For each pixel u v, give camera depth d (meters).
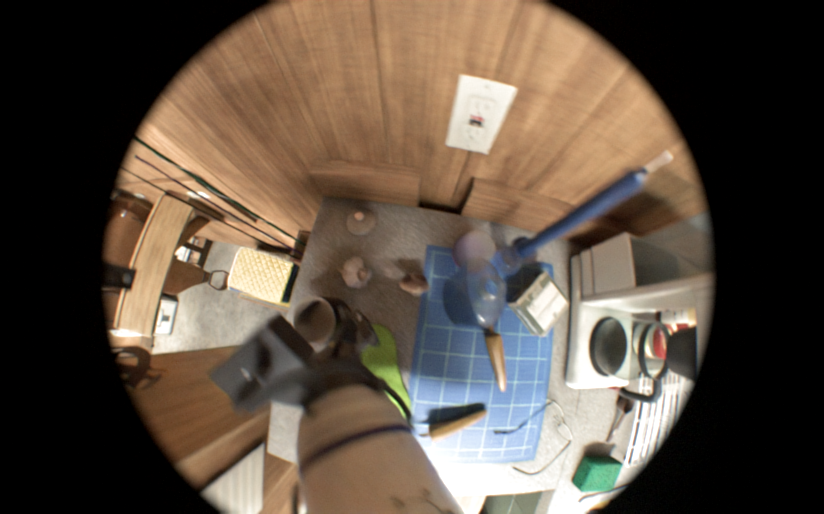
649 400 0.194
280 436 0.300
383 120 0.254
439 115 0.232
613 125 0.161
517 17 0.099
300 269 0.385
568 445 0.268
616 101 0.133
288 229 0.807
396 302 0.372
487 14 0.104
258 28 0.117
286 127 0.272
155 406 0.188
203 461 0.166
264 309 1.246
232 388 0.099
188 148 0.304
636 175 0.106
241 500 0.211
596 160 0.220
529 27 0.104
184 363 0.363
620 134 0.166
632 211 0.283
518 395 0.325
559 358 0.343
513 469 0.286
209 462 0.176
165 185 0.430
